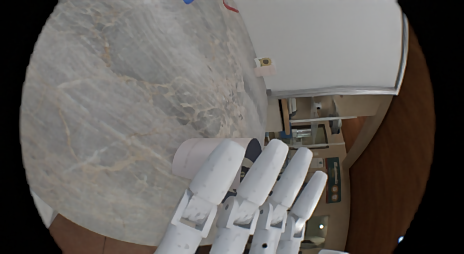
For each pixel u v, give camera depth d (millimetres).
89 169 58
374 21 156
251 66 477
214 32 244
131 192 91
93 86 65
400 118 557
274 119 985
